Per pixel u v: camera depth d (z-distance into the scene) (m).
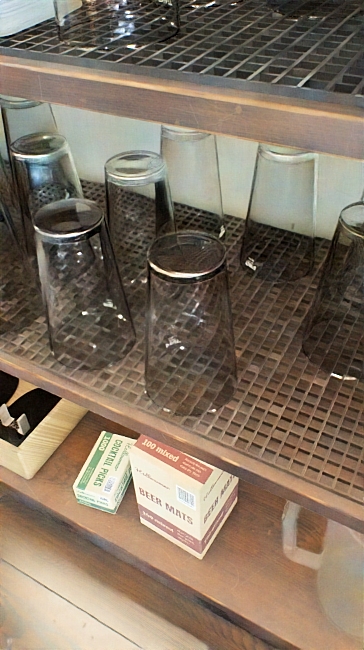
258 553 0.711
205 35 0.315
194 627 0.774
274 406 0.491
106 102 0.287
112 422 0.880
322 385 0.501
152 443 0.638
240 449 0.453
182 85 0.266
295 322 0.570
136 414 0.490
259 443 0.456
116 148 0.770
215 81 0.261
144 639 0.765
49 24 0.347
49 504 0.775
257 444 0.456
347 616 0.650
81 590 0.819
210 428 0.469
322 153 0.246
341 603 0.661
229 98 0.252
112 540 0.732
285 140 0.250
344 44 0.289
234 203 0.727
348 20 0.328
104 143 0.776
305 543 0.718
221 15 0.351
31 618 0.792
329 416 0.480
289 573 0.690
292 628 0.642
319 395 0.491
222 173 0.707
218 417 0.482
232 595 0.673
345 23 0.324
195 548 0.693
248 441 0.460
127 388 0.514
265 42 0.300
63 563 0.851
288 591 0.674
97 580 0.829
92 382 0.514
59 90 0.298
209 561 0.705
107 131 0.760
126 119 0.731
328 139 0.240
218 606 0.675
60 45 0.309
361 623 0.643
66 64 0.298
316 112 0.236
